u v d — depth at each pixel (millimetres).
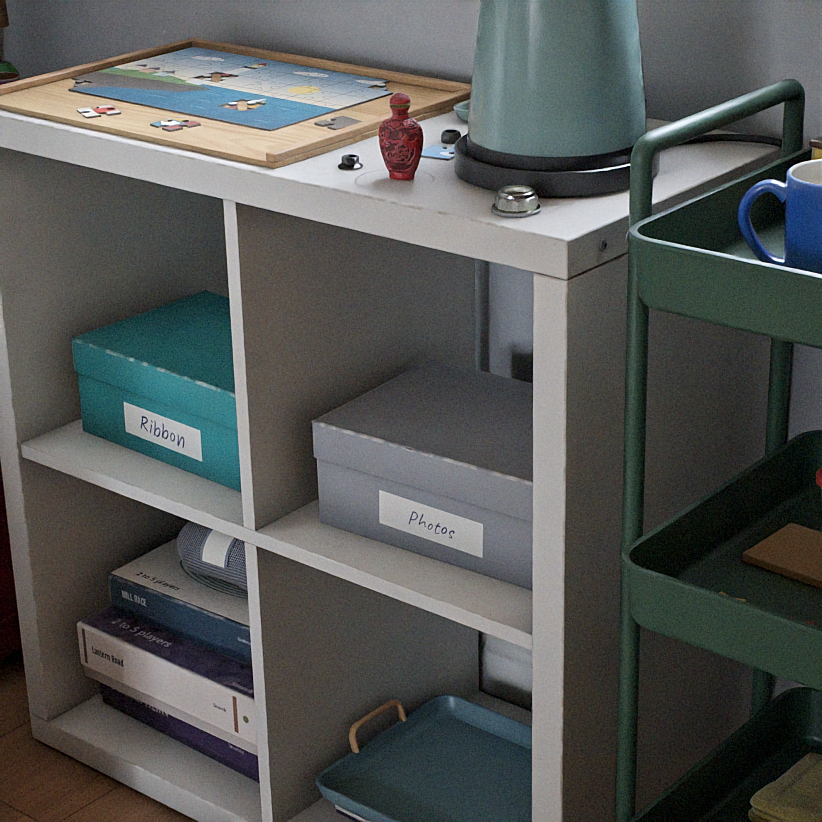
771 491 1766
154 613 2155
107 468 2024
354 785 2042
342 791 2032
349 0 2092
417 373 1961
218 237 2255
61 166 2043
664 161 1716
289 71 2037
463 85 1939
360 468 1832
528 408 1871
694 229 1547
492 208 1584
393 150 1664
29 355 2071
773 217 1643
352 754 2065
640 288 1482
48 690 2212
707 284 1433
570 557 1631
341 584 2009
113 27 2351
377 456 1813
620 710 1682
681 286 1449
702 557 1686
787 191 1465
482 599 1743
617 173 1622
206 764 2136
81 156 1863
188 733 2155
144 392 2014
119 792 2160
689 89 1851
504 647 2231
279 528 1885
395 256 1951
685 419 1731
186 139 1798
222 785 2098
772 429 1777
